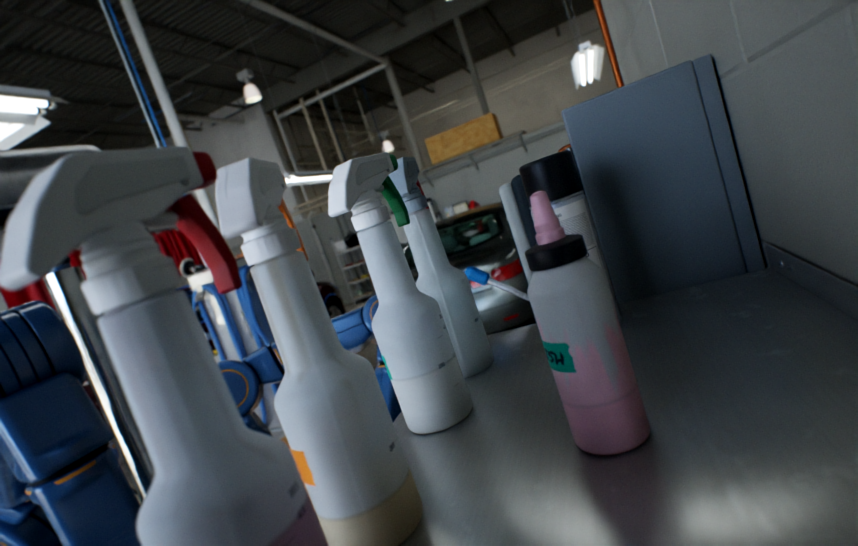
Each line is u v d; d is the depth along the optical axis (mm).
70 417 431
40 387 429
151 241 208
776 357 377
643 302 609
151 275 199
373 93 15277
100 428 440
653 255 645
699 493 268
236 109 12926
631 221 644
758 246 607
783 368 359
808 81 373
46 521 613
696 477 281
